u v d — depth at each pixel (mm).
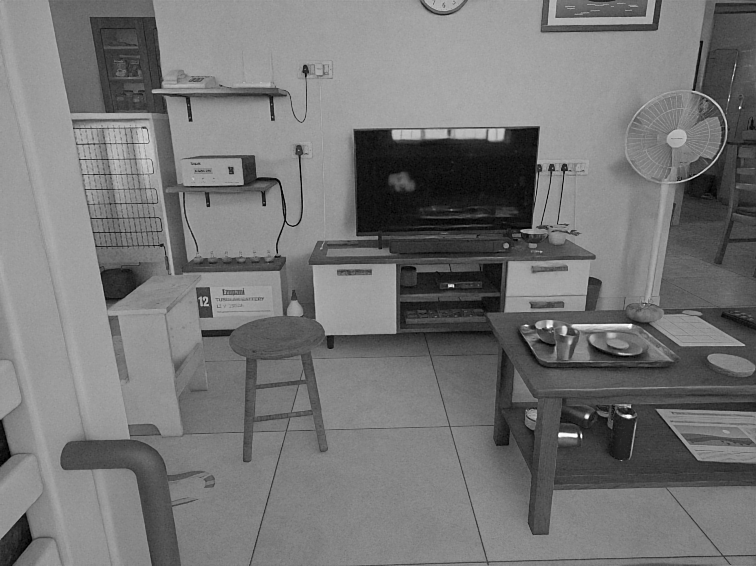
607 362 1270
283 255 2802
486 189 2491
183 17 2445
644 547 1311
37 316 166
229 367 2328
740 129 7062
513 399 2023
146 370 1722
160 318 1672
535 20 2492
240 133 2607
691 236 4932
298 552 1306
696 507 1446
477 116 2616
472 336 2638
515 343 1432
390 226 2531
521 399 2022
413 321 2499
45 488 172
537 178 2697
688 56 2562
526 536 1348
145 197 2998
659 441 1497
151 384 1739
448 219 2529
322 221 2752
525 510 1439
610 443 1431
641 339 1407
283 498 1497
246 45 2488
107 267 3318
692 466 1387
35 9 169
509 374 1650
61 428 177
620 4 2475
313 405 1667
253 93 2359
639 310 1552
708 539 1335
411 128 2399
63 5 4692
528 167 2466
